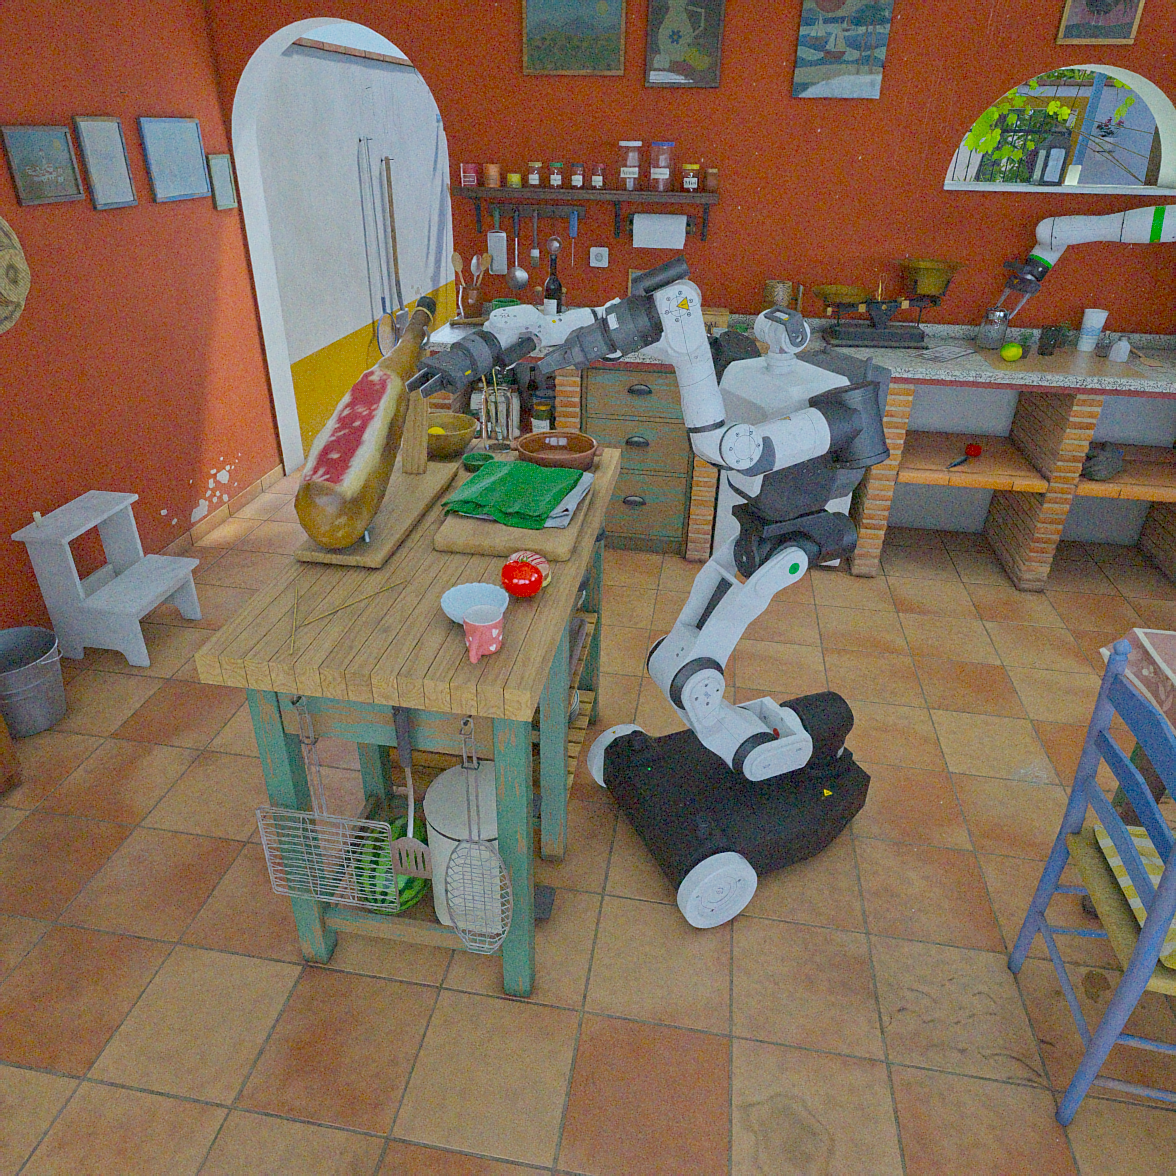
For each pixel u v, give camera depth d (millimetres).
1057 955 1744
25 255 2774
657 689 2904
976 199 3430
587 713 2552
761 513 1854
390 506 1946
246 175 3949
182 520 3744
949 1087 1708
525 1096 1680
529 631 1531
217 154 3738
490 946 1715
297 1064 1730
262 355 4272
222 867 2183
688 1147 1600
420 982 1900
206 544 3845
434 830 1852
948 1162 1584
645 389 3449
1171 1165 1585
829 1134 1625
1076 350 3502
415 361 1994
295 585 1670
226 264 3892
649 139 3526
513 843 1646
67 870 2167
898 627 3292
